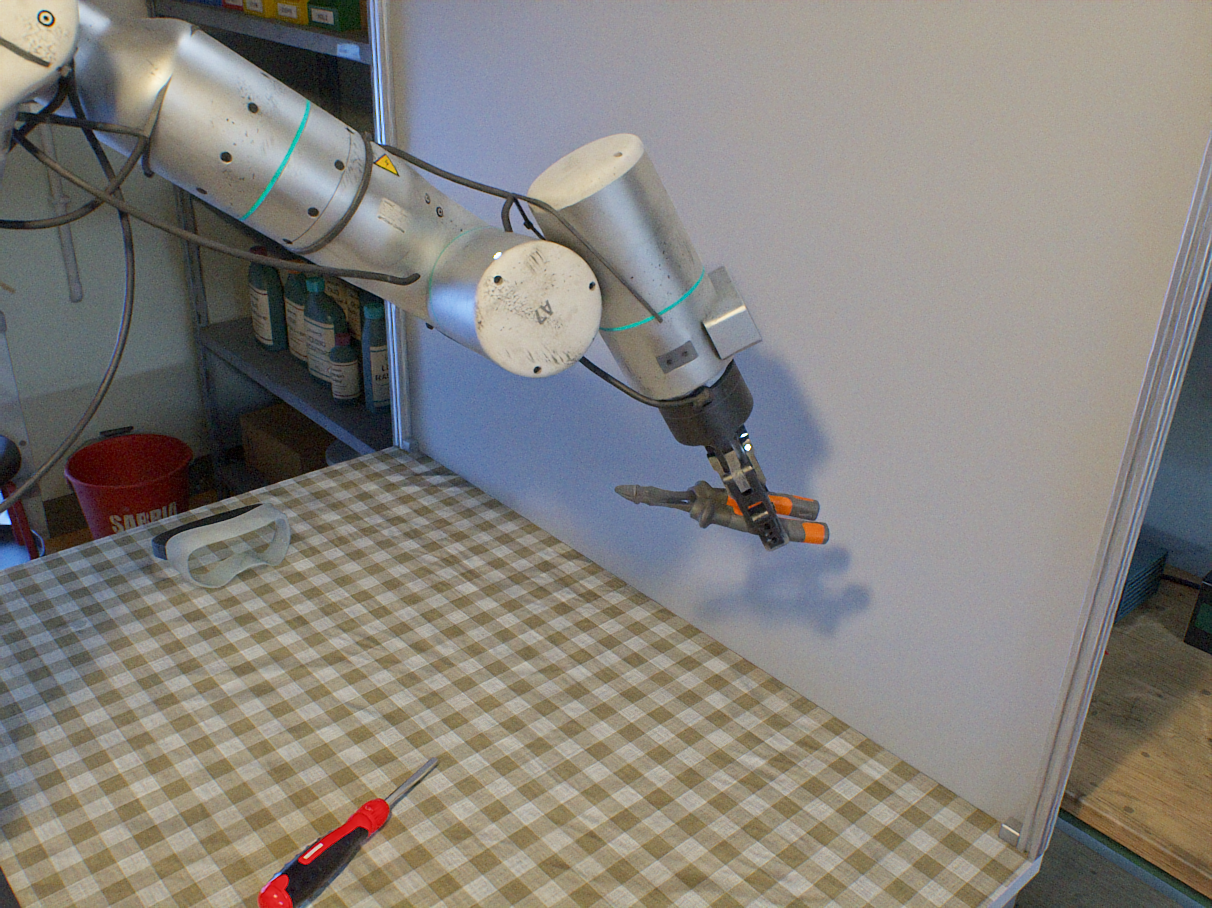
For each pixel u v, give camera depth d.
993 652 1.057
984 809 1.120
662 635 1.372
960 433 1.017
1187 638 1.338
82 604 1.391
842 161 1.031
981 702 1.085
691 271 0.852
